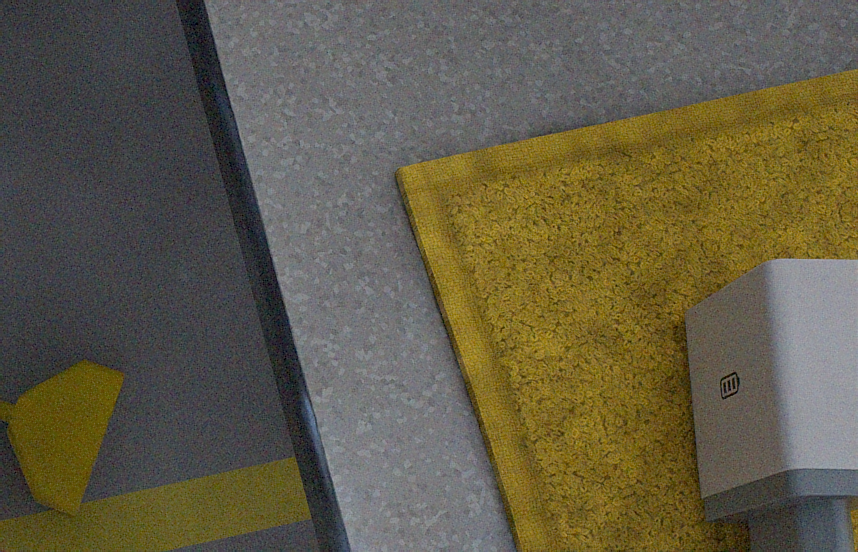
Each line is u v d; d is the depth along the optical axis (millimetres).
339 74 393
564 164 382
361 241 382
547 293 374
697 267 376
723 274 375
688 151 383
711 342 354
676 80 392
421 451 369
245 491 1112
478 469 368
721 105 386
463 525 365
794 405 319
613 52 394
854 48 394
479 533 364
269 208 384
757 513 343
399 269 380
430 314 377
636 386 368
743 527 360
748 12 397
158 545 1103
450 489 367
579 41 395
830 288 325
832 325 323
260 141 388
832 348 322
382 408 371
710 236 378
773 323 325
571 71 393
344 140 388
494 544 363
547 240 377
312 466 370
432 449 369
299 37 395
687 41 395
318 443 370
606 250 377
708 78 392
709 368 355
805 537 323
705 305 358
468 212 379
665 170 382
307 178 386
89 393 1096
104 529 1106
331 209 384
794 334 323
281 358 378
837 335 322
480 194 380
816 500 322
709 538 359
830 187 381
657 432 366
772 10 397
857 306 324
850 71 388
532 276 375
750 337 335
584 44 395
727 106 386
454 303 373
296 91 392
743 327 338
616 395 368
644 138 384
